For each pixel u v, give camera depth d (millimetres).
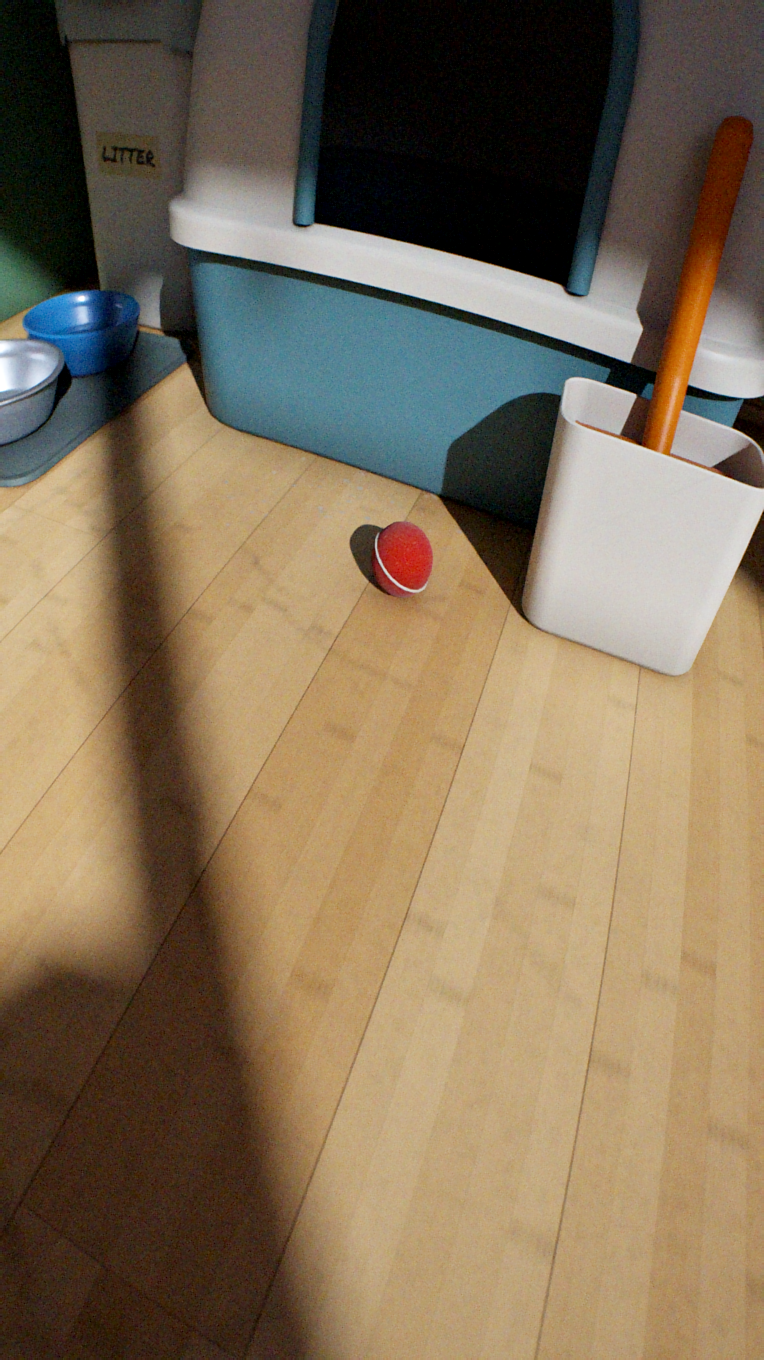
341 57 649
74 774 346
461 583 479
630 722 408
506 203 702
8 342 590
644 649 429
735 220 355
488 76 634
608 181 367
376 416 525
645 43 333
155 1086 255
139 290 713
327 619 441
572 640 446
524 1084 269
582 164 650
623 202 374
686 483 359
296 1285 217
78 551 465
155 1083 256
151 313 724
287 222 456
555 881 333
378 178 739
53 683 385
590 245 387
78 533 479
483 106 654
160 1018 273
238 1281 216
